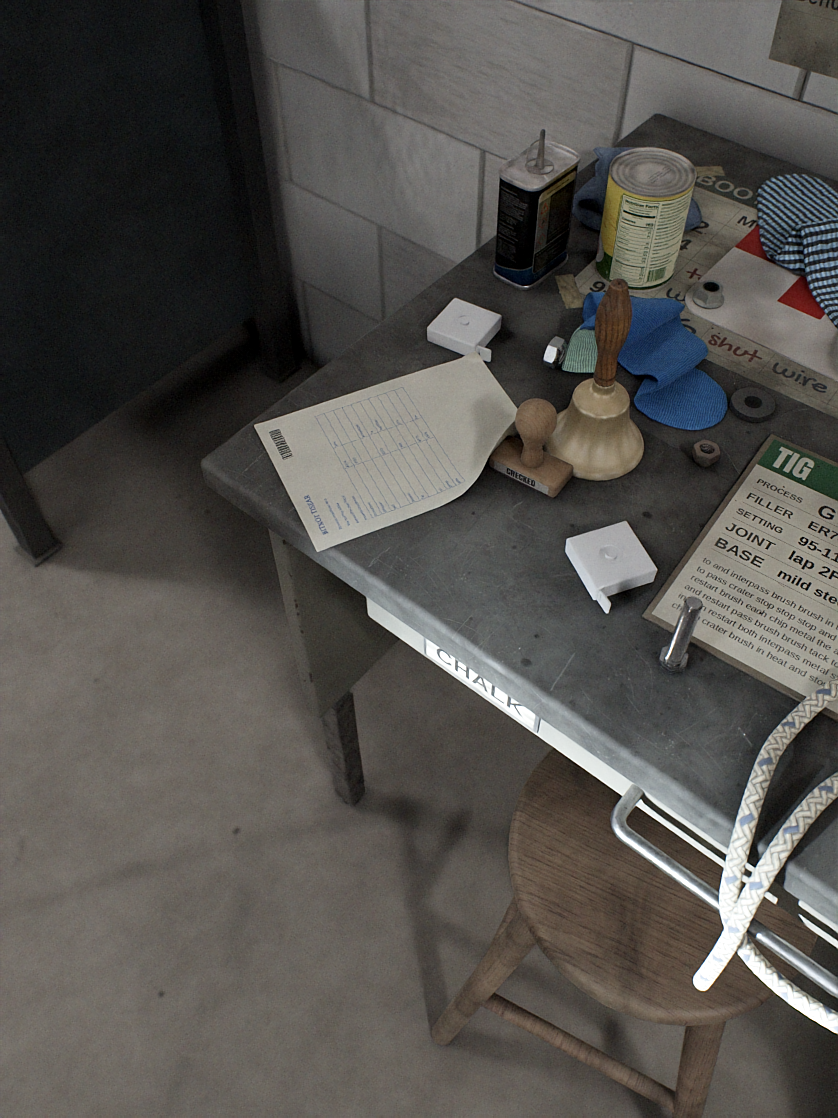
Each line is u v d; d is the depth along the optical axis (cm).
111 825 141.2
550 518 76.2
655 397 83.8
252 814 142.0
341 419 83.0
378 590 73.1
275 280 180.8
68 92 134.6
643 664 68.2
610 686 67.2
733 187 103.0
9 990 127.8
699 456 78.2
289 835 140.0
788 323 89.5
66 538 173.4
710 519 75.7
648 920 88.4
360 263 169.2
